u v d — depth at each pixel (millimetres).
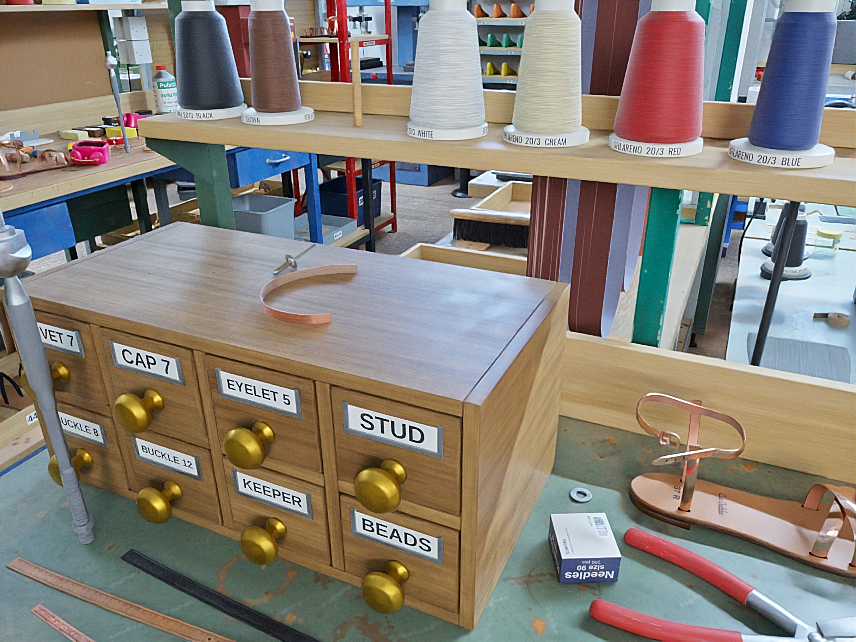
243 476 544
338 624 510
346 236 3507
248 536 524
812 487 601
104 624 510
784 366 1147
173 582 545
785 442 665
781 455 672
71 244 1890
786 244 808
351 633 502
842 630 479
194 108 679
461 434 436
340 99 712
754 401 662
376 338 502
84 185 1856
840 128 532
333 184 4144
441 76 557
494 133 602
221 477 562
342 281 604
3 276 472
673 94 493
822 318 1322
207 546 584
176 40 666
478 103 576
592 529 561
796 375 647
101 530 601
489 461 459
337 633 502
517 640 496
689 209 1544
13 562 564
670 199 672
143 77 2875
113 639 498
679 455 542
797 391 640
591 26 794
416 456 455
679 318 1053
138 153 2115
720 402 677
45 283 603
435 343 494
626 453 701
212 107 679
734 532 580
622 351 701
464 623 504
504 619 513
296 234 3519
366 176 3493
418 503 472
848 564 550
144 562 565
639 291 723
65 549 580
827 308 1365
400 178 5379
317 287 592
